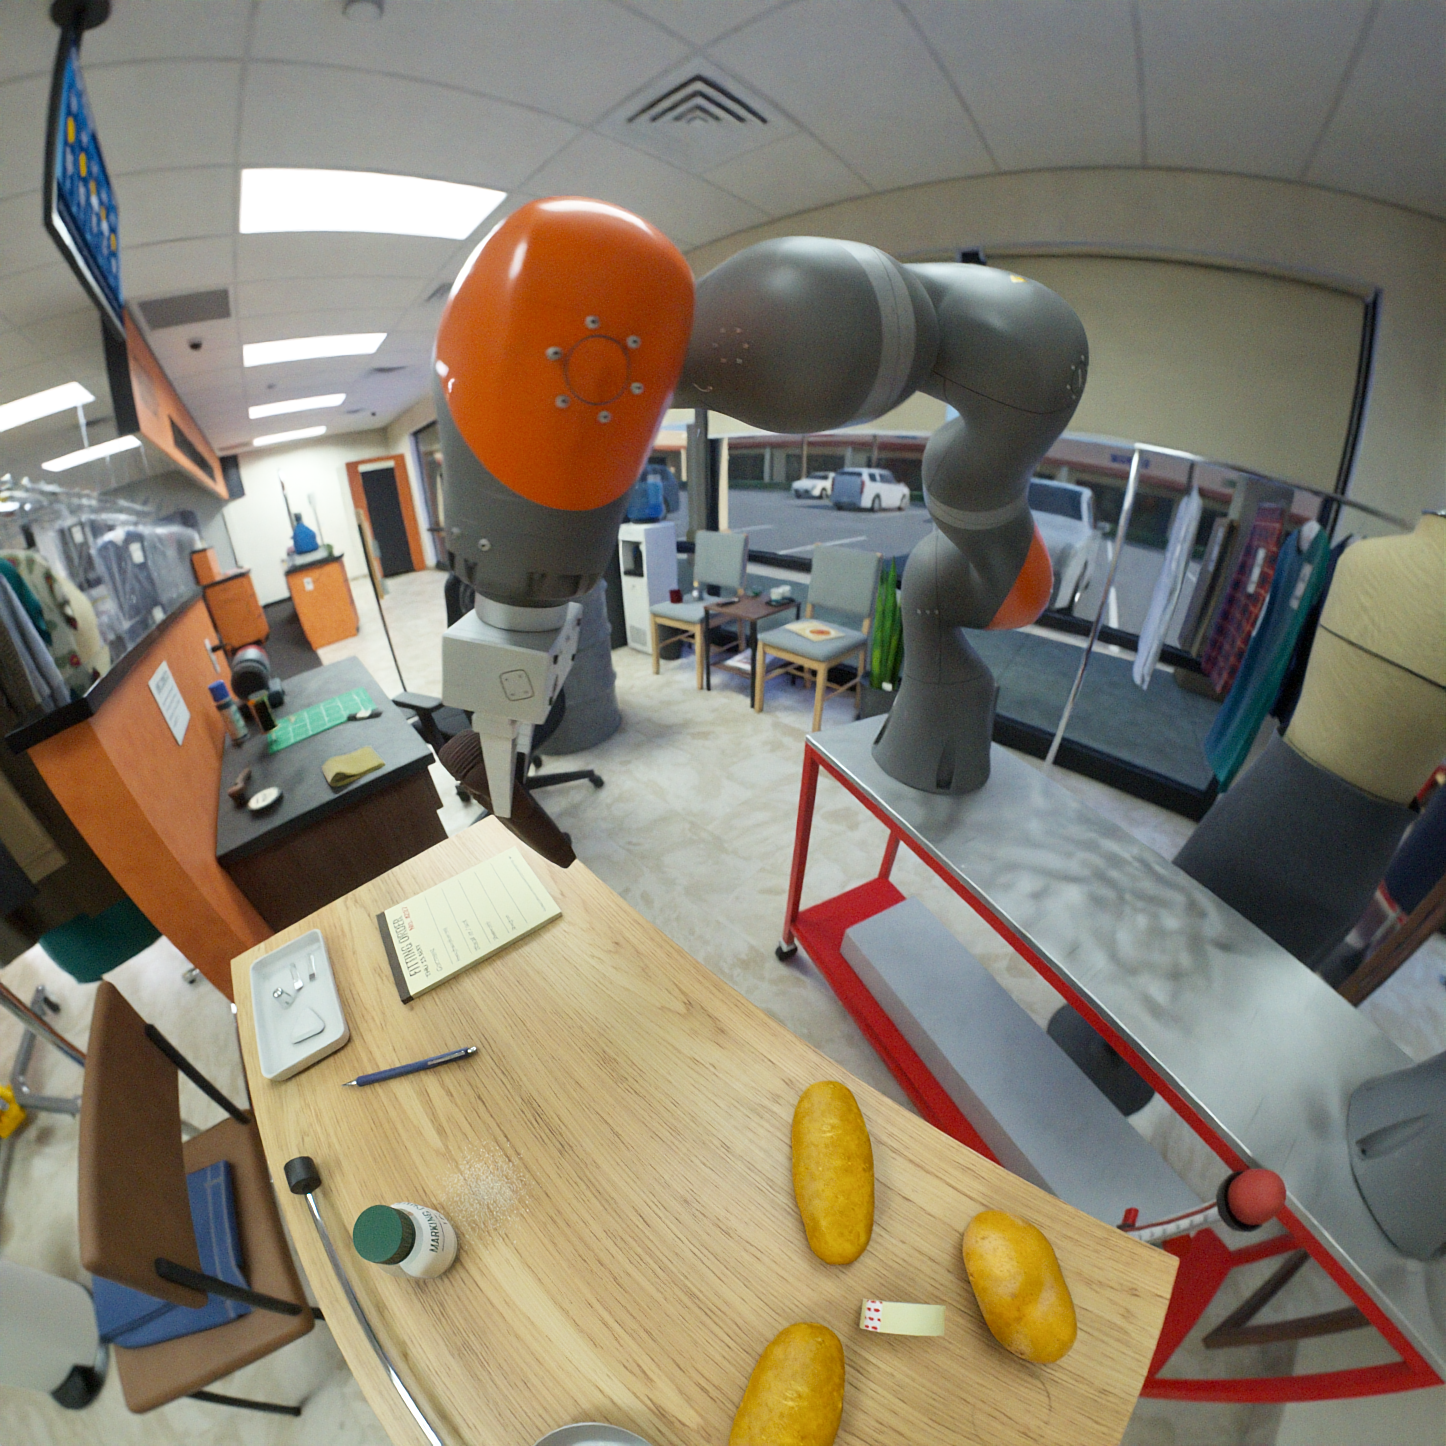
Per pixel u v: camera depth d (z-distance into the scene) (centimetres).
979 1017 88.8
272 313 177.3
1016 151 97.2
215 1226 33.3
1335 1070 27.3
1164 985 44.0
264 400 333.6
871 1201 24.6
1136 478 124.3
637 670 330.4
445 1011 40.3
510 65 65.1
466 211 144.4
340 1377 37.1
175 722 64.3
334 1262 18.7
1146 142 66.7
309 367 292.7
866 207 155.3
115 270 39.6
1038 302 25.6
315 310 196.6
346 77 48.7
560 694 186.0
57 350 85.7
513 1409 14.0
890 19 51.1
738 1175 29.5
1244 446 110.4
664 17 55.0
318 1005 38.1
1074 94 59.9
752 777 221.1
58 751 30.8
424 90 65.5
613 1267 23.3
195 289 115.9
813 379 24.6
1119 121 63.2
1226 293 87.9
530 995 42.8
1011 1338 15.3
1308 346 76.2
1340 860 43.2
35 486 151.2
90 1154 17.4
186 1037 92.0
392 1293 18.8
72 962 53.4
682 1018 41.4
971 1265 20.2
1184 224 83.6
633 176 139.5
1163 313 107.9
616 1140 31.6
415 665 355.4
